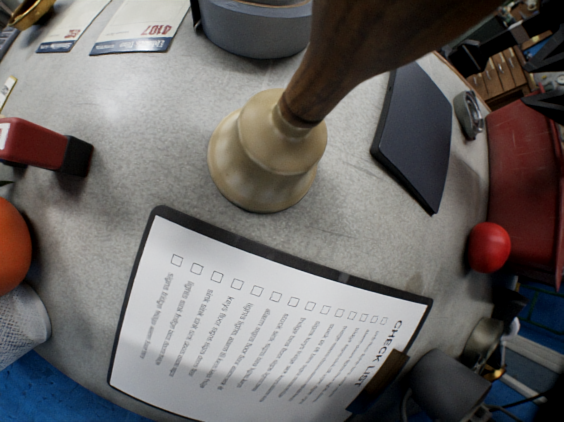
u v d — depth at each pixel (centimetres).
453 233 11.5
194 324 12.2
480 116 9.9
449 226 11.6
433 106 11.3
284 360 11.7
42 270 13.5
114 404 12.6
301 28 9.9
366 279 11.8
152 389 12.0
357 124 12.6
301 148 7.0
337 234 12.4
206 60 13.5
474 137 10.9
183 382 12.0
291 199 11.8
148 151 13.3
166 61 13.7
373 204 12.3
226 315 12.1
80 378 12.9
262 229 12.7
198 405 11.8
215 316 12.2
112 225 13.3
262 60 13.3
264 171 8.1
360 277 11.9
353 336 11.4
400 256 11.9
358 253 12.2
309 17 8.9
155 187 13.2
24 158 7.6
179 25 13.7
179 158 13.2
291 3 11.8
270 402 11.4
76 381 12.9
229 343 12.0
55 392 10.0
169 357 12.1
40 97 14.5
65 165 10.8
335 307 11.7
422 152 11.2
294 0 11.3
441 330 10.8
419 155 11.2
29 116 14.4
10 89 14.8
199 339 12.1
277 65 13.2
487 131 11.0
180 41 13.7
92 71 14.1
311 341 11.7
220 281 12.3
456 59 19.9
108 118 13.7
